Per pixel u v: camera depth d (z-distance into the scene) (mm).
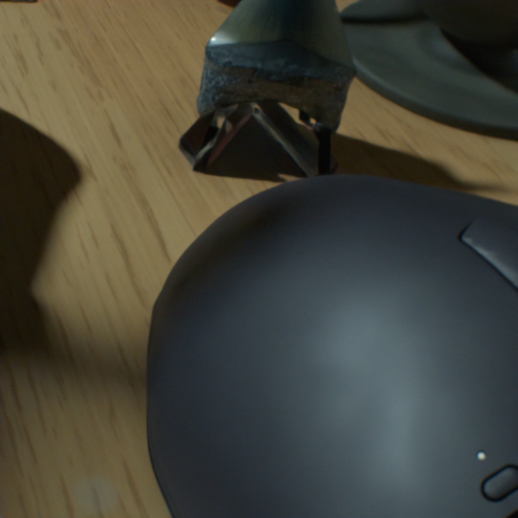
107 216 272
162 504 202
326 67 288
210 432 186
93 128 304
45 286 247
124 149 298
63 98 315
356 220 192
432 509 153
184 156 301
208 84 292
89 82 325
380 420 164
